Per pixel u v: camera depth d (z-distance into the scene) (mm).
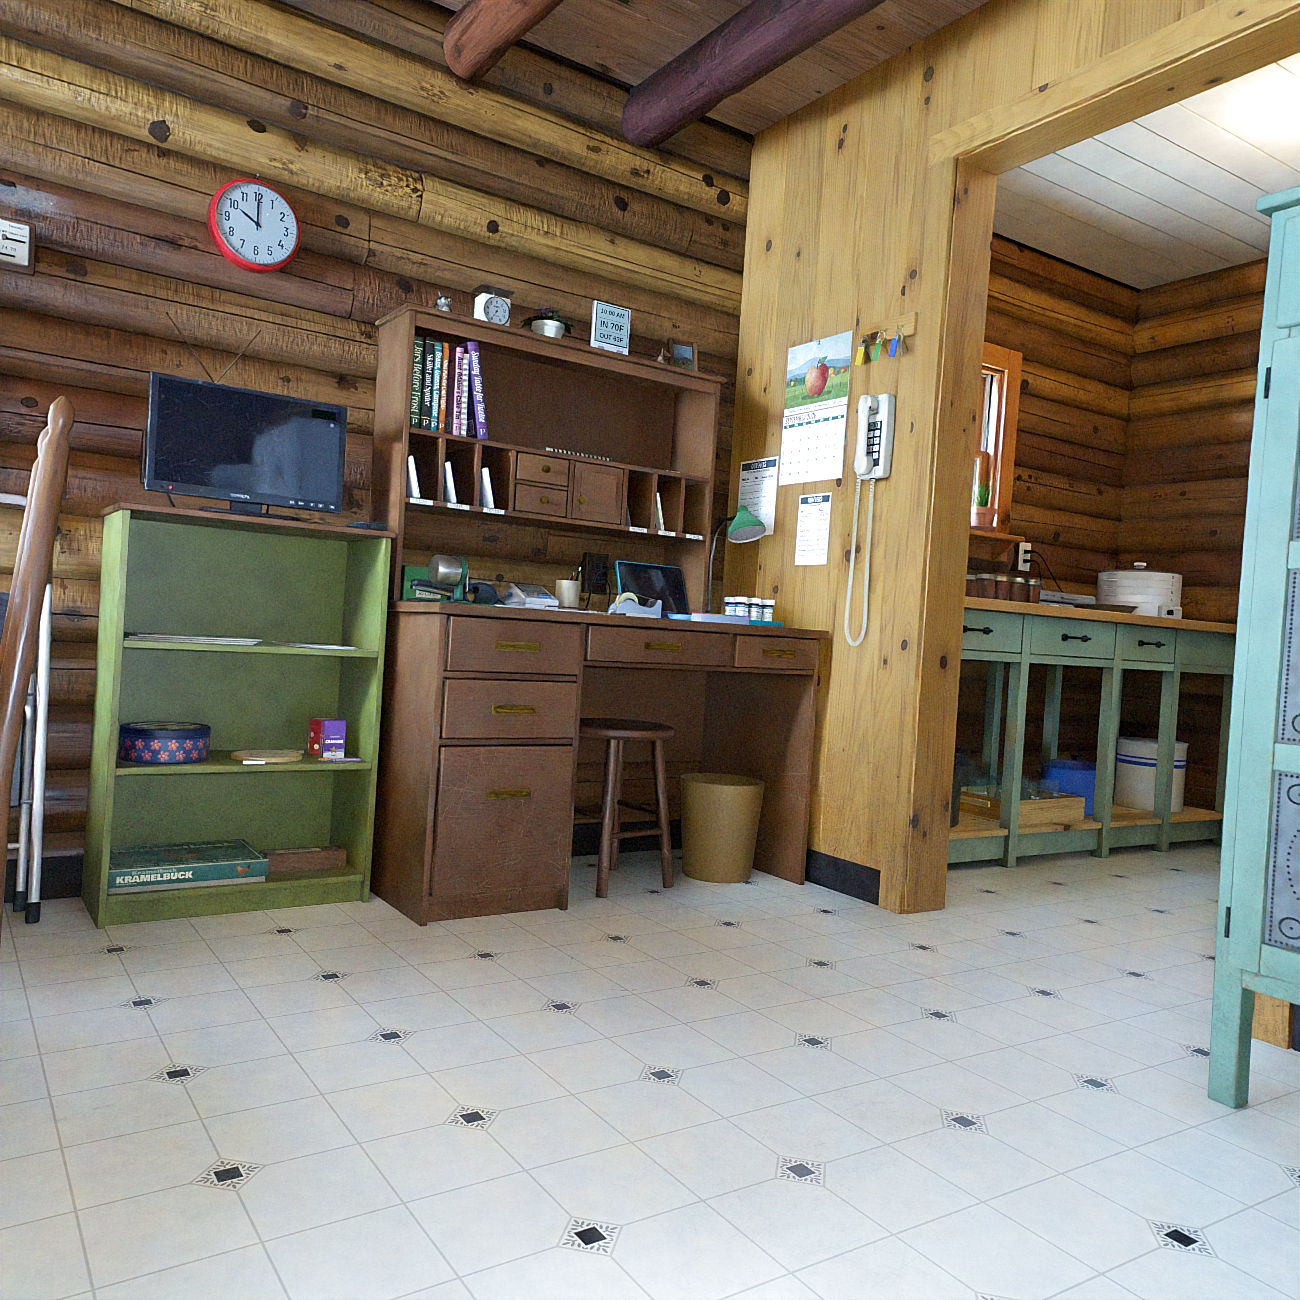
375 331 2921
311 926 2431
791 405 3350
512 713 2563
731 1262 1238
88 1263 1175
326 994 2008
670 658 2818
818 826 3169
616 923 2605
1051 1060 1919
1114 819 4005
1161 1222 1400
